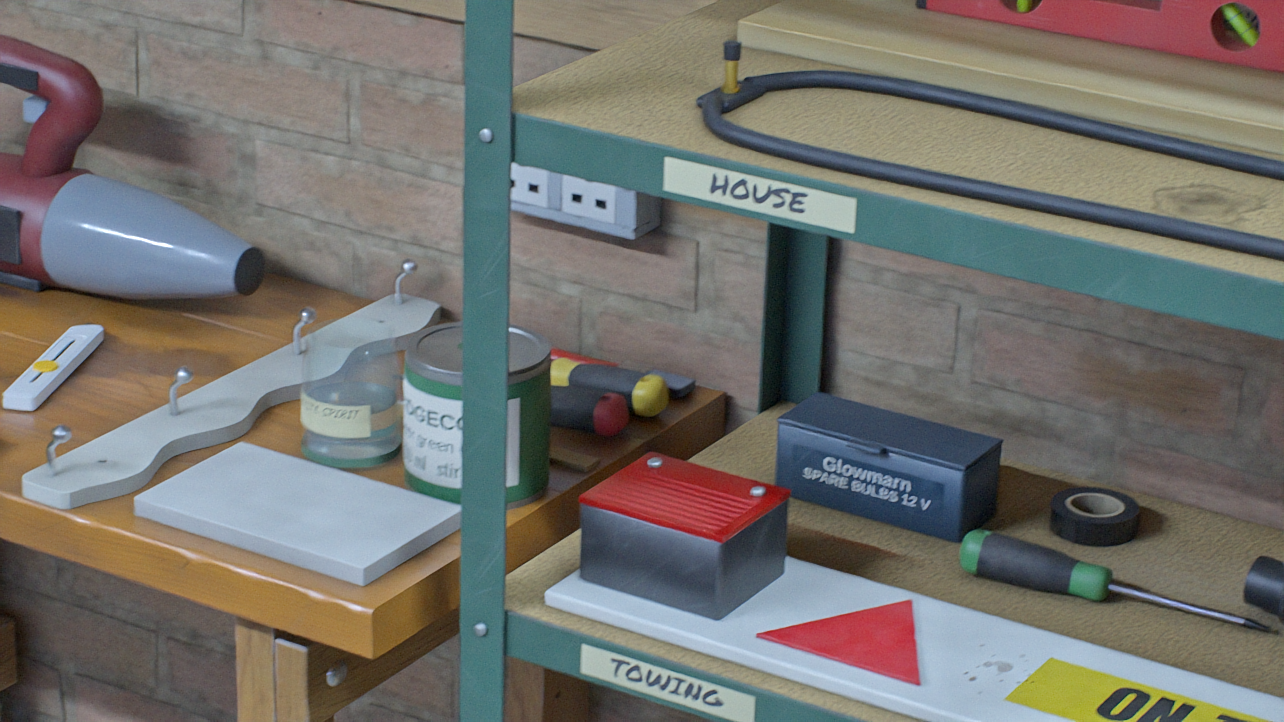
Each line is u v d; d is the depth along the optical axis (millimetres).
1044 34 2117
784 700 2023
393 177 2619
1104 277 1801
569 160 1971
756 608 2112
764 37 2118
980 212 1838
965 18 2146
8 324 2591
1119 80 2026
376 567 2179
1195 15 2066
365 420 2327
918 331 2402
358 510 2249
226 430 2382
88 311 2623
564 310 2572
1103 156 1939
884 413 2297
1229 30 2188
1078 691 2017
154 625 2949
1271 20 2042
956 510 2230
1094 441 2355
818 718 2014
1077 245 1804
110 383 2484
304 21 2615
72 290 2665
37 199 2612
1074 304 2325
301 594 2169
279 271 2720
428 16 2546
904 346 2414
